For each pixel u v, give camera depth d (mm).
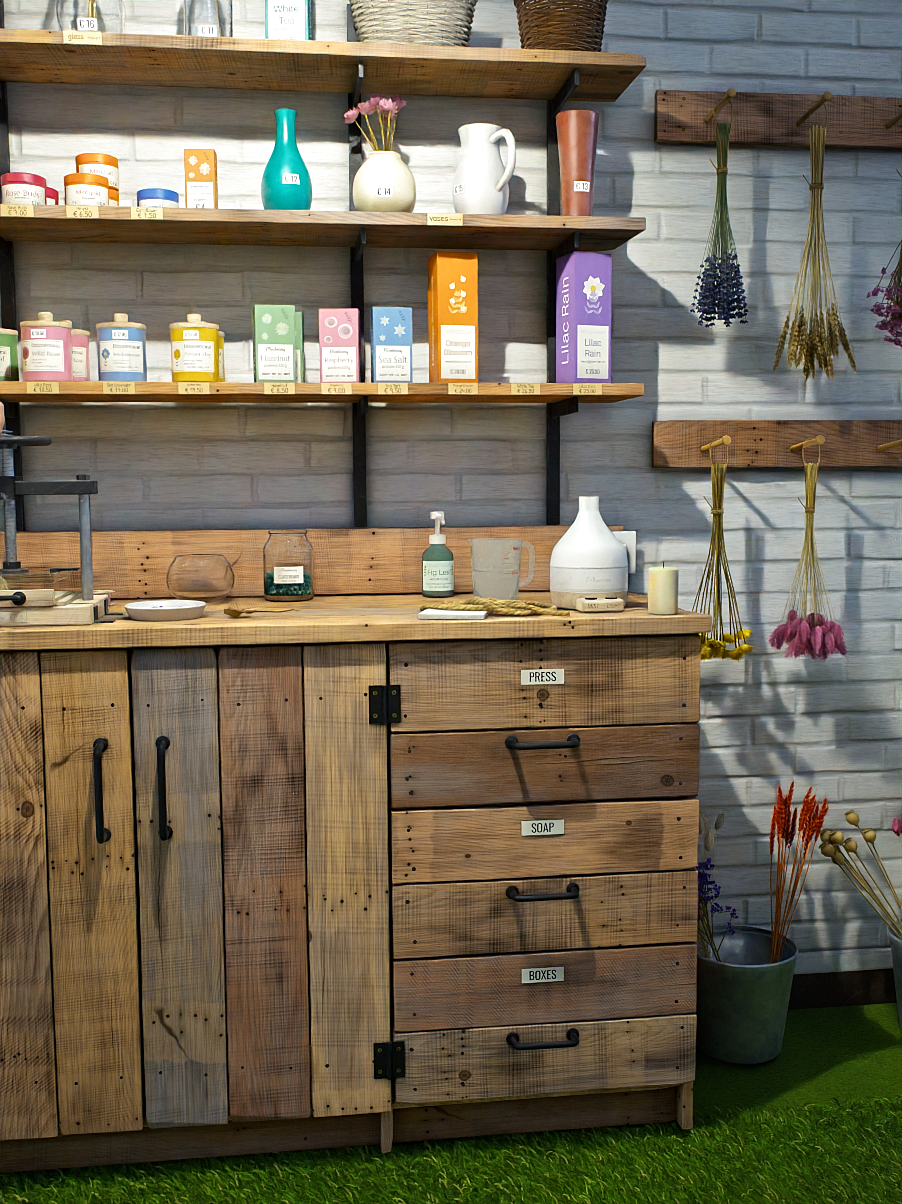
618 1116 2116
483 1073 2024
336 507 2406
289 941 1961
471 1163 2016
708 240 2453
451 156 2371
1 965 1904
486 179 2210
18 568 1980
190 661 1899
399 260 2377
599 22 2208
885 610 2575
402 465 2414
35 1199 1928
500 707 1970
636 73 2213
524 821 1991
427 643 1946
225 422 2362
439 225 2154
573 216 2182
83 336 2219
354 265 2346
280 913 1955
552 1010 2030
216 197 2167
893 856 2629
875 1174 1975
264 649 1914
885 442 2510
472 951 2002
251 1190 1959
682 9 2406
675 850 2032
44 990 1917
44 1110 1934
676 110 2392
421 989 1997
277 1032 1972
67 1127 1944
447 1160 2042
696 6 2409
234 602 2276
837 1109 2198
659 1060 2063
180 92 2299
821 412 2517
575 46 2192
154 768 1907
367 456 2404
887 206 2495
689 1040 2066
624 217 2194
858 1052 2418
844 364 2513
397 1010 1995
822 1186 1940
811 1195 1921
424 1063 2009
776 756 2572
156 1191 1949
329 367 2221
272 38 2160
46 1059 1927
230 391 2133
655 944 2054
